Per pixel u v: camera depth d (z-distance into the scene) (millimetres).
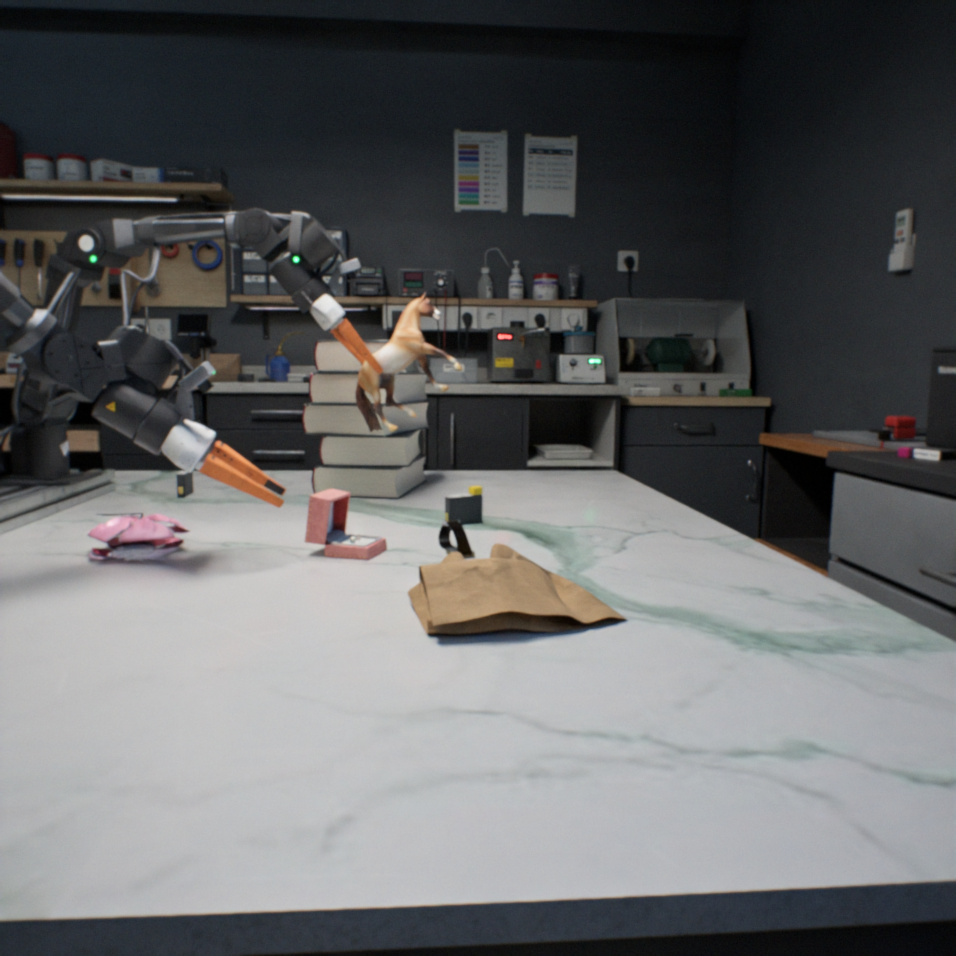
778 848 366
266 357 2897
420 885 337
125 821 383
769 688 554
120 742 465
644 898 332
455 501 1129
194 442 850
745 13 2913
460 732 483
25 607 726
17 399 1157
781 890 337
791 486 1820
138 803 399
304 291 1184
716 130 3056
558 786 420
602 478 1665
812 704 527
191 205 2940
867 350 2162
